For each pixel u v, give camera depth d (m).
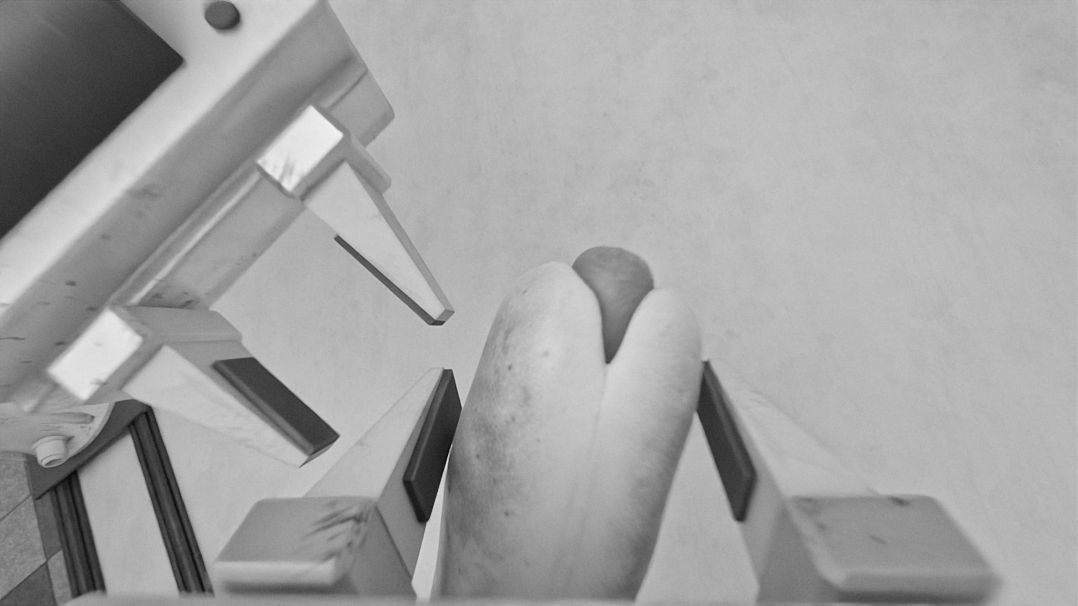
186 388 0.089
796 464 0.064
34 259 0.077
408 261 0.094
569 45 0.517
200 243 0.093
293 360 0.508
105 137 0.077
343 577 0.054
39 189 0.075
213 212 0.093
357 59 0.097
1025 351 0.342
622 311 0.083
